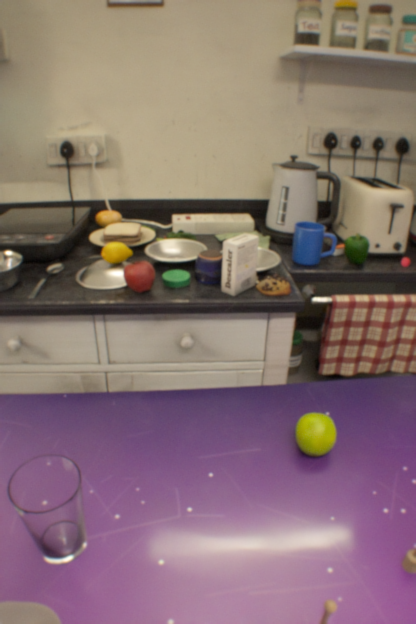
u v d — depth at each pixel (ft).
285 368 3.332
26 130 4.189
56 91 4.037
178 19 3.811
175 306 2.923
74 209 4.299
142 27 3.823
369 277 3.503
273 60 4.042
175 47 3.931
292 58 4.041
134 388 3.340
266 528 1.860
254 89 4.167
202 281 3.187
